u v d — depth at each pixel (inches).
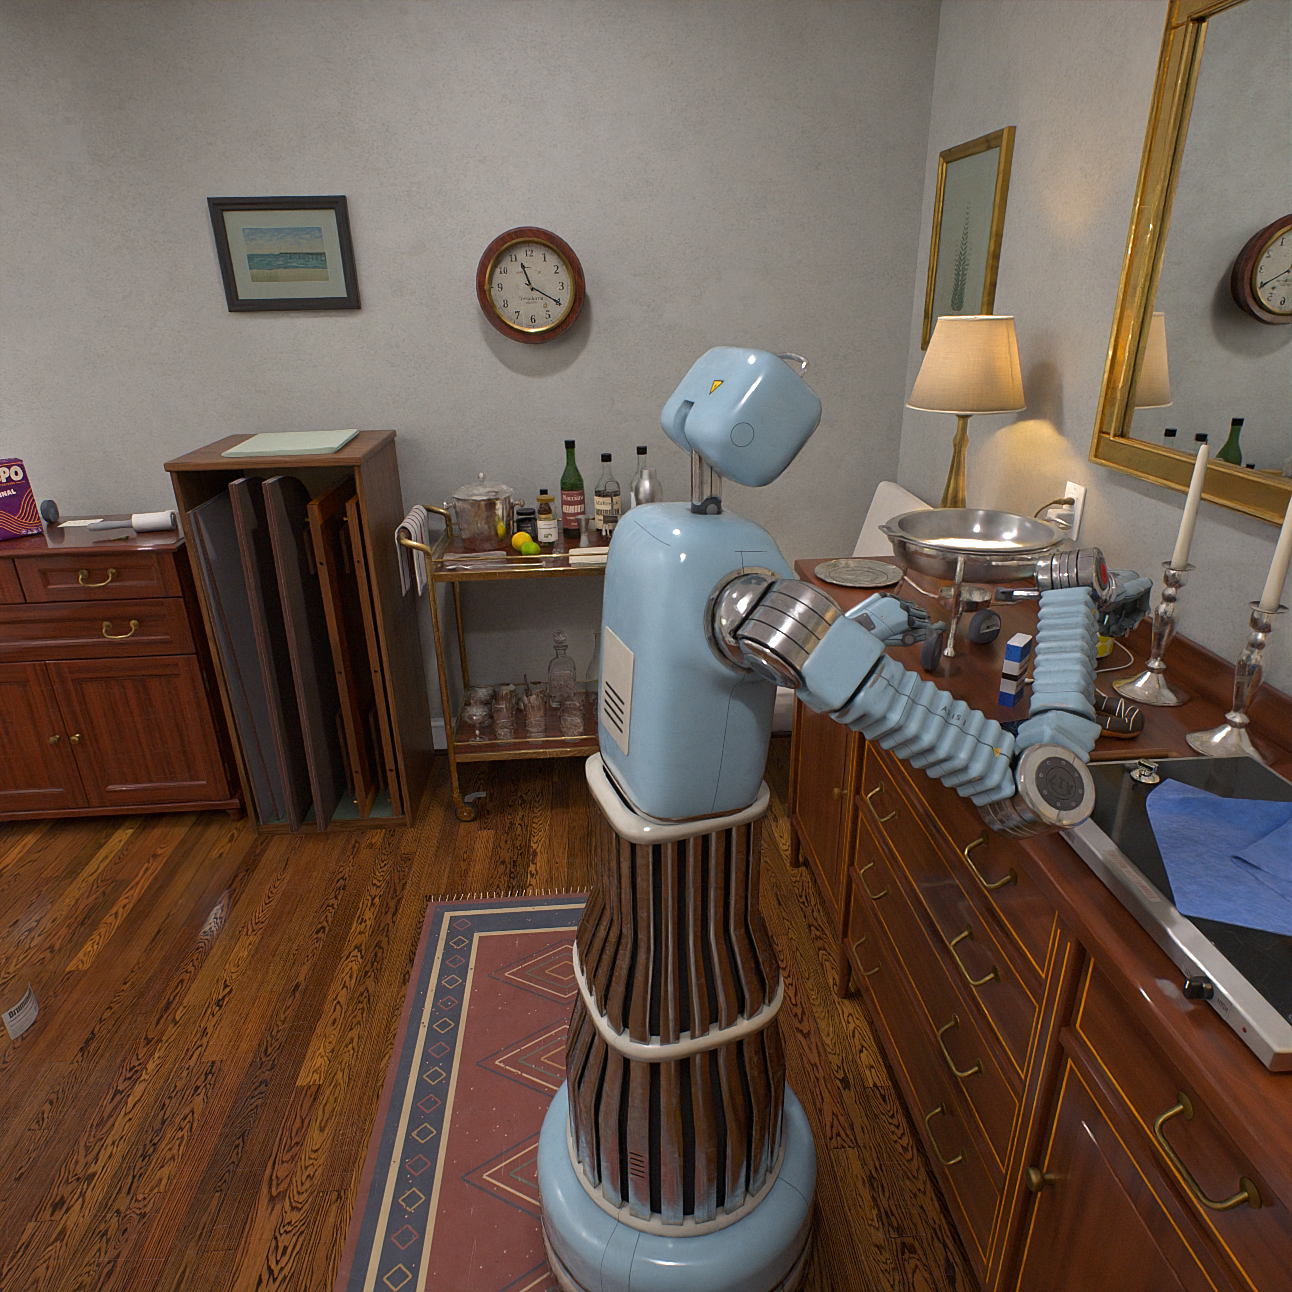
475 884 95.57
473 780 115.94
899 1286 56.39
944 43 92.73
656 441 108.89
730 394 36.88
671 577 37.77
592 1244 50.40
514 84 93.30
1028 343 78.14
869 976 69.79
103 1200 62.90
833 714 36.55
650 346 104.50
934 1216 60.56
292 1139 67.13
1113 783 43.50
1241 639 54.04
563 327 99.80
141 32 89.32
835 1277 56.98
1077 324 70.31
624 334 103.78
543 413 106.64
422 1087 71.05
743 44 93.34
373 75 92.12
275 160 94.47
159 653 97.60
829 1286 56.47
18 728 100.22
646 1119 47.43
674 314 103.30
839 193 99.54
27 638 96.21
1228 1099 28.35
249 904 93.22
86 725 100.39
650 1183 49.64
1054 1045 40.22
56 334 99.54
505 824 106.21
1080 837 39.66
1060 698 37.62
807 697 36.39
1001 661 61.22
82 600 95.52
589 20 91.57
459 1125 67.73
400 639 103.54
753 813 43.84
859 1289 56.27
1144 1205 34.57
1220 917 34.15
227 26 89.62
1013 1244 45.59
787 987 80.59
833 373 107.19
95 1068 73.73
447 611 115.57
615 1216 50.99
